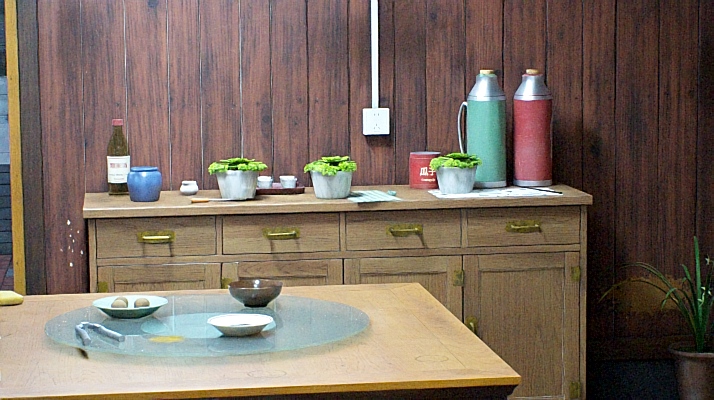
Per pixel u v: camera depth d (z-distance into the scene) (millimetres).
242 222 5539
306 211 5549
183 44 5926
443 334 3848
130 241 5497
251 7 5944
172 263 5523
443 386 3397
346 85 6021
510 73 6096
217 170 5597
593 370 6264
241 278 5561
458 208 5634
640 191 6211
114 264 5498
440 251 5641
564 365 5744
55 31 5862
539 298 5708
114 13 5882
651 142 6196
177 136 5959
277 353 3664
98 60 5892
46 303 4294
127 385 3374
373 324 3975
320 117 6021
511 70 6096
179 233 5515
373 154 6062
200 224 5521
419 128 6074
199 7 5929
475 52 6070
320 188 5646
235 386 3356
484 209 5645
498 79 6093
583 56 6126
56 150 5908
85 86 5896
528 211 5666
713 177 6244
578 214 5691
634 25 6138
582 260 5711
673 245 6252
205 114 5963
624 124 6175
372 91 6024
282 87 5991
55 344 3784
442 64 6058
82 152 5921
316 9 5976
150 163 5957
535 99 5898
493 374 3438
